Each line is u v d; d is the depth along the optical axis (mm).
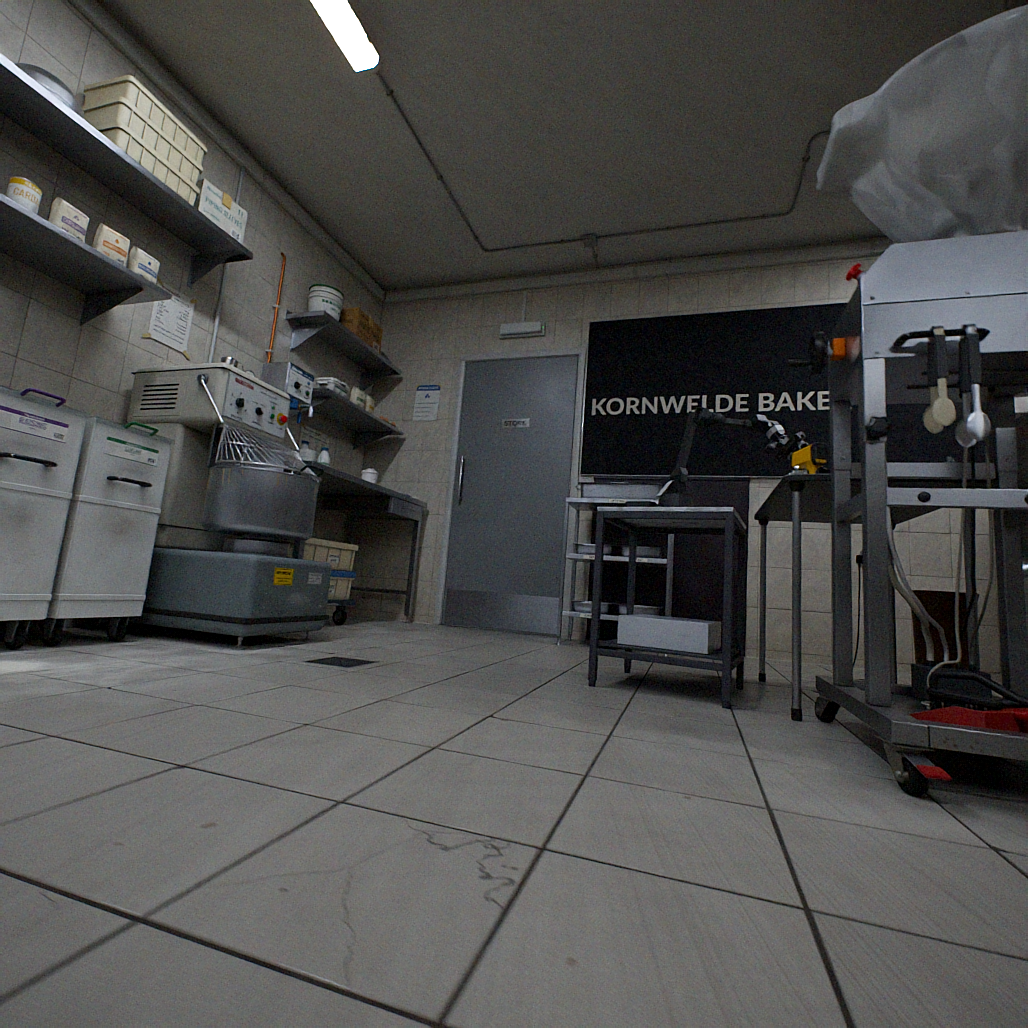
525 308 4159
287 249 3513
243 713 1198
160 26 2479
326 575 2510
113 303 2299
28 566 1711
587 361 3929
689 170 3074
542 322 4073
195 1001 401
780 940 530
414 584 3978
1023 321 1188
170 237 2736
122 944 455
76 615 1860
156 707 1186
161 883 544
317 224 3781
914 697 1478
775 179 3091
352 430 4219
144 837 631
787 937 536
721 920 555
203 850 612
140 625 2589
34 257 2090
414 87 2688
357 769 903
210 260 2828
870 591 1192
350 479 3158
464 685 1711
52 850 588
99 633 2226
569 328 4039
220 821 684
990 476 1407
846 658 1429
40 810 678
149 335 2638
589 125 2829
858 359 1308
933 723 1008
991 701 1092
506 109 2772
